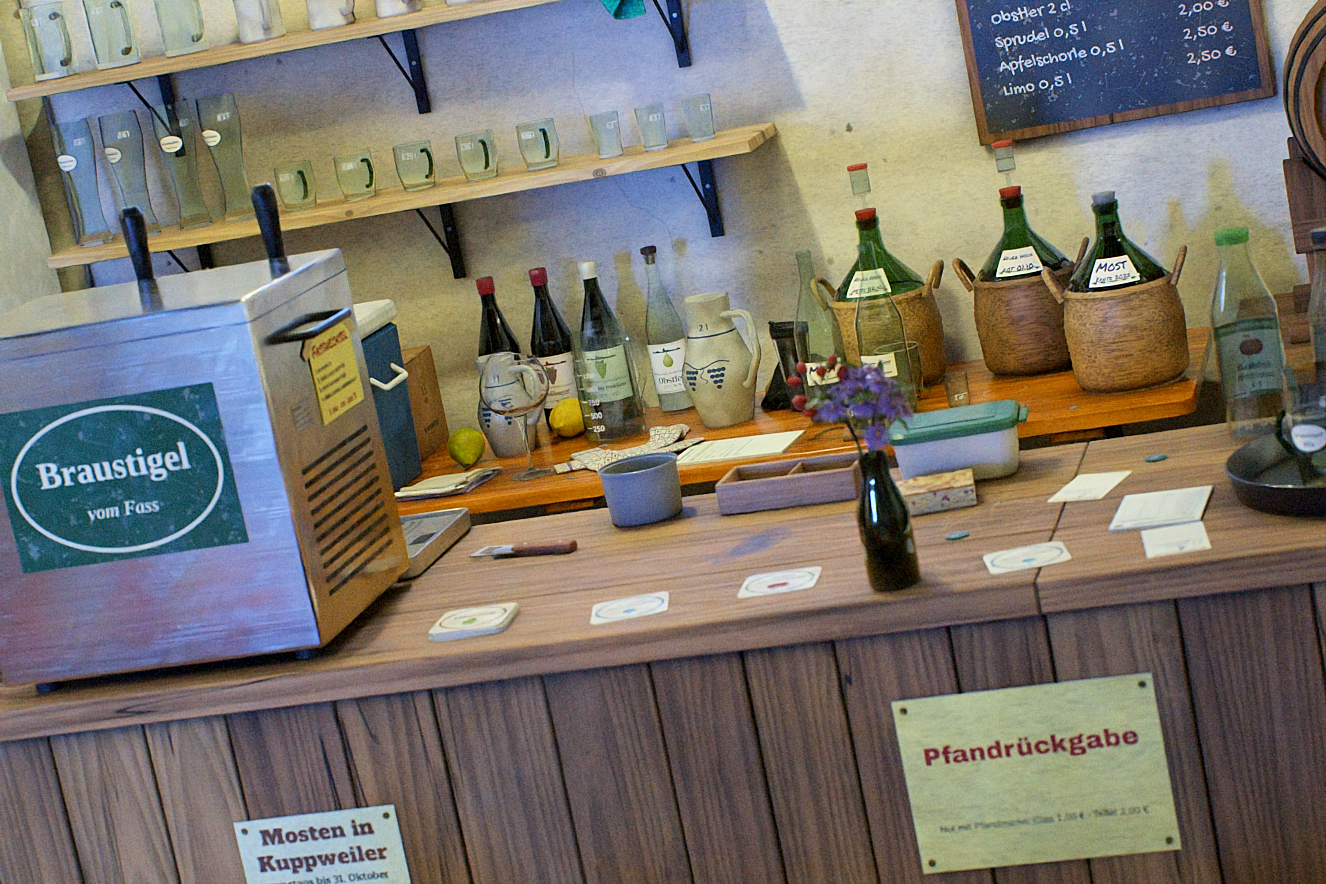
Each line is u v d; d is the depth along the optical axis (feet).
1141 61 17.584
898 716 11.031
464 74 18.666
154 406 11.506
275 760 11.698
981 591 10.797
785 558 11.783
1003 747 10.964
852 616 10.937
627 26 18.354
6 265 18.868
